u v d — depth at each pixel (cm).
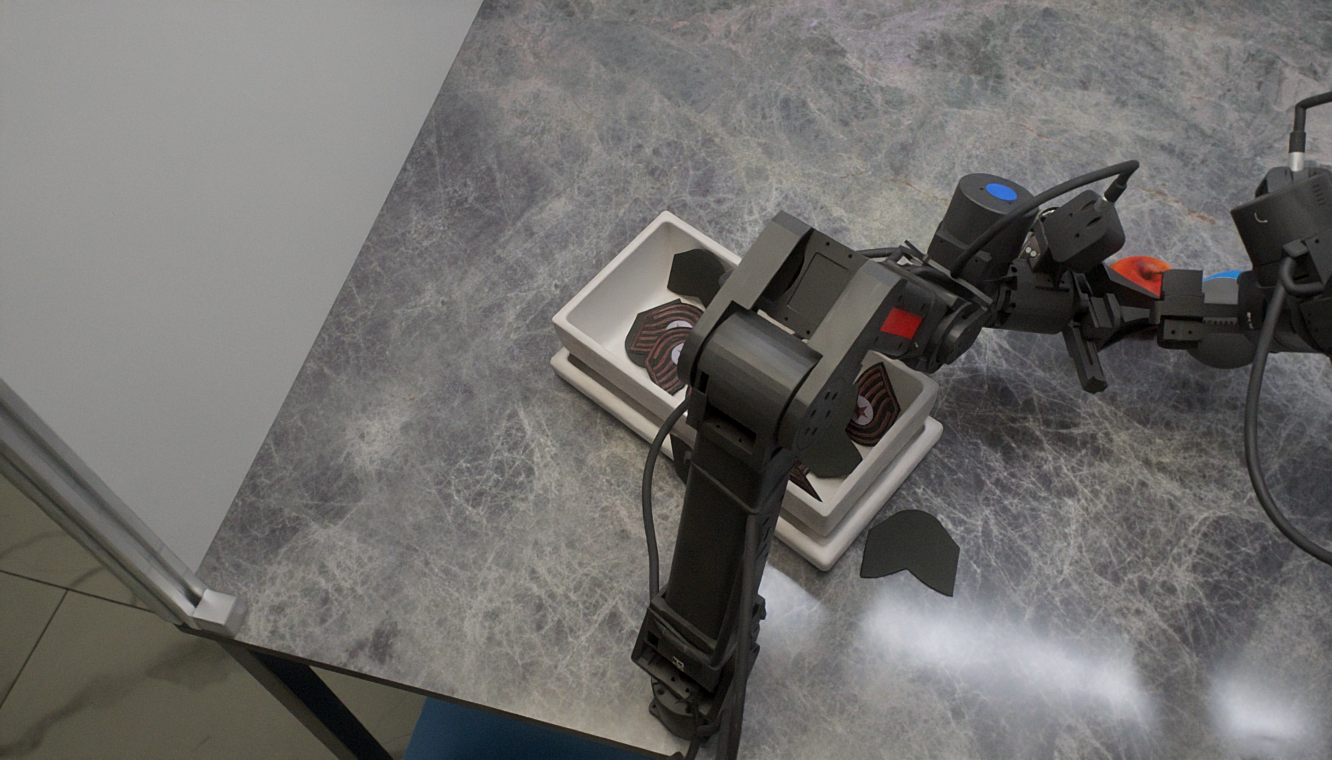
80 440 92.5
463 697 102.9
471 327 122.1
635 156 131.8
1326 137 125.6
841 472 107.4
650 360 115.6
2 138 79.8
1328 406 110.4
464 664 104.4
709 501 80.2
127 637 202.3
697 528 82.5
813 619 103.9
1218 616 101.6
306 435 117.1
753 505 78.1
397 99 129.7
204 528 110.6
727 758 76.7
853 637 102.9
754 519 76.9
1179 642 100.7
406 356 120.9
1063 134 128.6
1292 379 112.0
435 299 124.2
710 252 114.4
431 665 104.6
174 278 99.4
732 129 132.7
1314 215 84.2
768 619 104.2
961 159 128.0
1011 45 135.5
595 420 115.5
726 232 125.6
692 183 129.3
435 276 125.6
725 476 77.8
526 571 108.2
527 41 141.8
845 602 104.5
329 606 108.1
